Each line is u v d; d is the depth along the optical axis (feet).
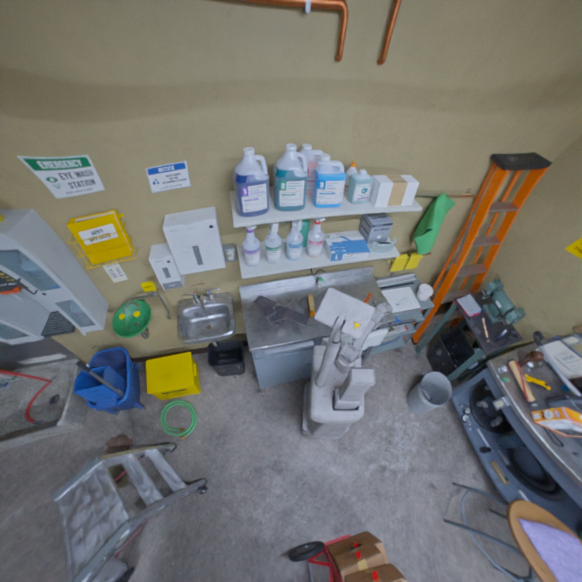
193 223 4.229
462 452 6.537
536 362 5.248
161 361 7.235
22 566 5.154
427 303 6.871
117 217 4.011
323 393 4.651
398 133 4.087
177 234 4.344
